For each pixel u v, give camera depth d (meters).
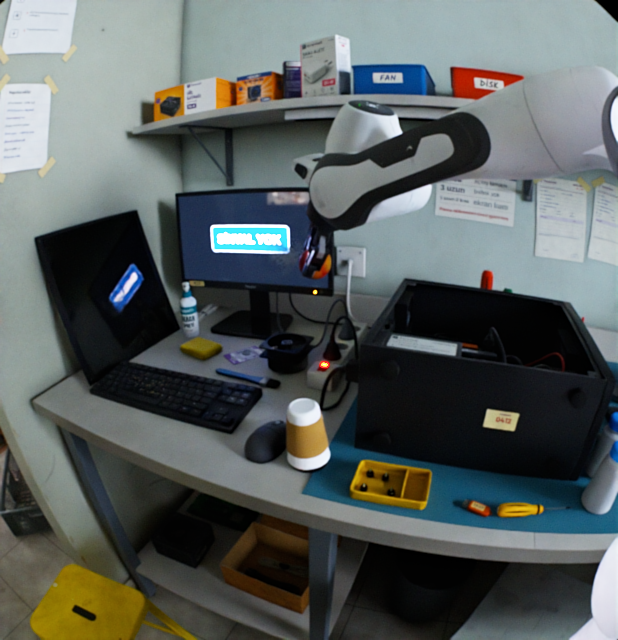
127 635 0.591
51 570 1.111
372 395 0.589
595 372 0.455
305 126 1.002
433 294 0.857
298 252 1.007
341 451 0.633
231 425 0.688
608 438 0.464
